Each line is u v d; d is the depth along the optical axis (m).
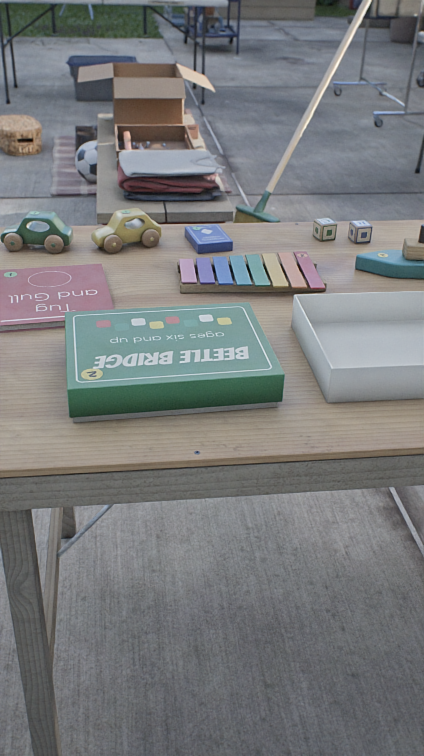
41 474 0.828
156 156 2.650
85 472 0.835
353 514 1.872
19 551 0.937
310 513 1.870
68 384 0.877
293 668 1.483
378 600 1.637
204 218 2.486
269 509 1.879
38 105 5.671
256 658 1.500
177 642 1.528
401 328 1.124
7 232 1.333
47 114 5.430
